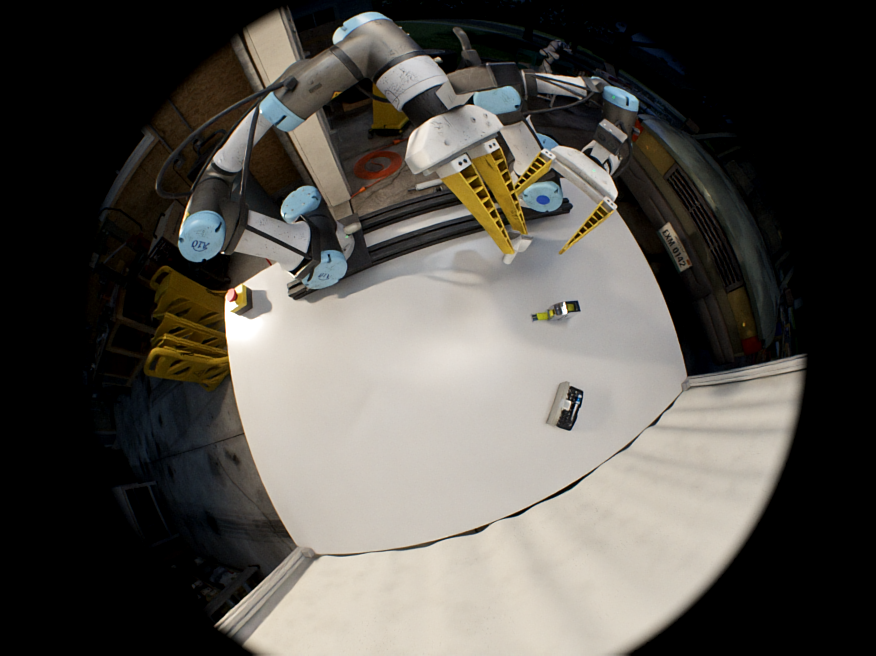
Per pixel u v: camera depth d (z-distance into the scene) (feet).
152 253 2.111
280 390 1.814
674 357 1.882
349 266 1.864
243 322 1.931
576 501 1.437
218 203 0.581
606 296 1.997
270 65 1.056
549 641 0.285
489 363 1.875
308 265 1.126
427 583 1.049
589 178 0.825
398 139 5.684
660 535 0.557
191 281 3.204
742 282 1.622
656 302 2.002
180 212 2.622
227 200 0.634
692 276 2.868
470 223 1.967
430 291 1.983
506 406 1.812
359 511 1.626
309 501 1.623
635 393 1.817
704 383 1.481
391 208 1.999
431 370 1.863
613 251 2.102
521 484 1.685
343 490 1.662
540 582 0.745
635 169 3.133
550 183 1.302
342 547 1.532
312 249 1.110
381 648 0.394
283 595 0.757
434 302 1.965
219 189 0.587
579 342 1.910
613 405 1.801
